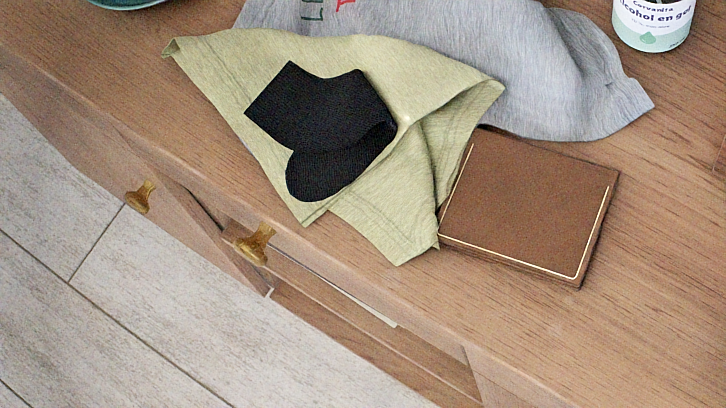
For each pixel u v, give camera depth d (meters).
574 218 0.690
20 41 0.775
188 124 0.741
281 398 1.468
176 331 1.507
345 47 0.743
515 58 0.729
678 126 0.734
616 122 0.729
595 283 0.691
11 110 1.661
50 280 1.540
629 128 0.734
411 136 0.715
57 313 1.519
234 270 1.280
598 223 0.689
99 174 1.295
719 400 0.659
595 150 0.727
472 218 0.691
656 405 0.659
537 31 0.718
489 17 0.729
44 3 0.789
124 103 0.749
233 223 1.139
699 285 0.689
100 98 0.752
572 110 0.721
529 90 0.727
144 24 0.776
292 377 1.480
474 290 0.690
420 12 0.751
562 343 0.676
